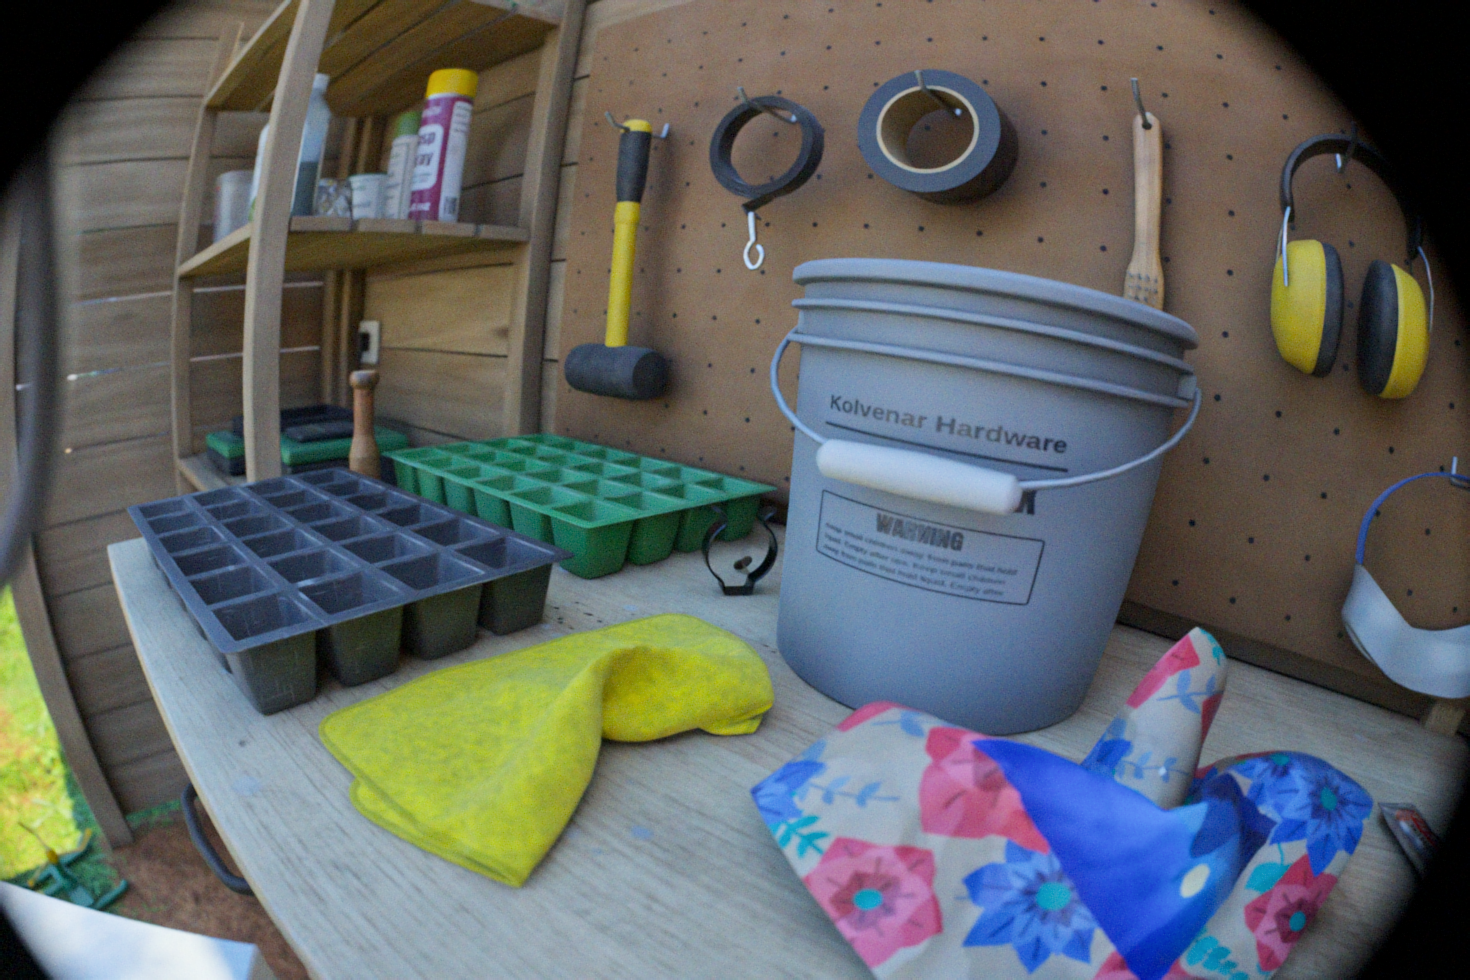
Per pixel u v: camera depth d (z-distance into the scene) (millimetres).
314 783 259
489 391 968
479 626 427
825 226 573
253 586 362
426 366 1068
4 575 65
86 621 959
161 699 291
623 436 782
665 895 229
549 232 815
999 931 195
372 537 426
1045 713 346
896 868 204
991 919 197
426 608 360
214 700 301
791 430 646
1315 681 401
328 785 260
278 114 496
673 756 316
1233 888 188
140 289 885
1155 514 456
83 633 956
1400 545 322
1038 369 270
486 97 857
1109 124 391
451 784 269
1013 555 306
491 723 317
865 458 296
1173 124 358
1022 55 411
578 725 275
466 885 220
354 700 328
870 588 343
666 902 225
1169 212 387
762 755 322
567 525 511
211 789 237
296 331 1172
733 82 584
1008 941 192
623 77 665
